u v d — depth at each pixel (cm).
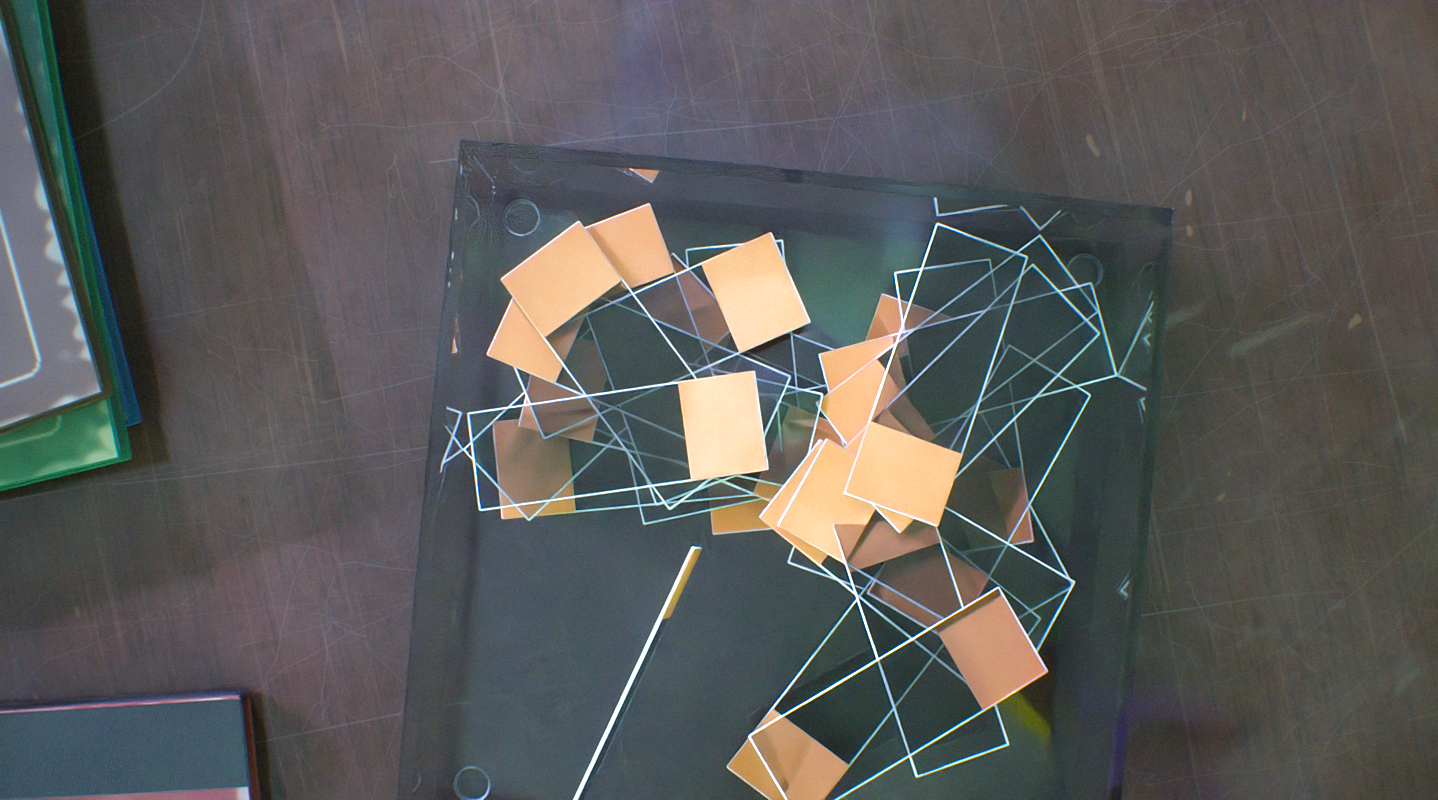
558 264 55.5
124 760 55.3
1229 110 57.3
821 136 57.3
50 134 54.6
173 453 56.9
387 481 56.9
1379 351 57.1
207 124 57.3
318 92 57.3
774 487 55.2
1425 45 57.4
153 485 56.9
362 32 57.4
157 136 57.3
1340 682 56.7
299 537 56.8
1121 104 57.3
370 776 56.6
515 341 55.5
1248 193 57.3
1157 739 56.7
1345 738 56.7
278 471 56.9
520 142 57.3
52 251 53.2
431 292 57.1
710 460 54.5
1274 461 57.0
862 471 54.7
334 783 56.6
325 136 57.3
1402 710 56.7
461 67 57.3
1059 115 57.3
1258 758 56.6
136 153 57.2
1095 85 57.4
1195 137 57.3
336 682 56.7
